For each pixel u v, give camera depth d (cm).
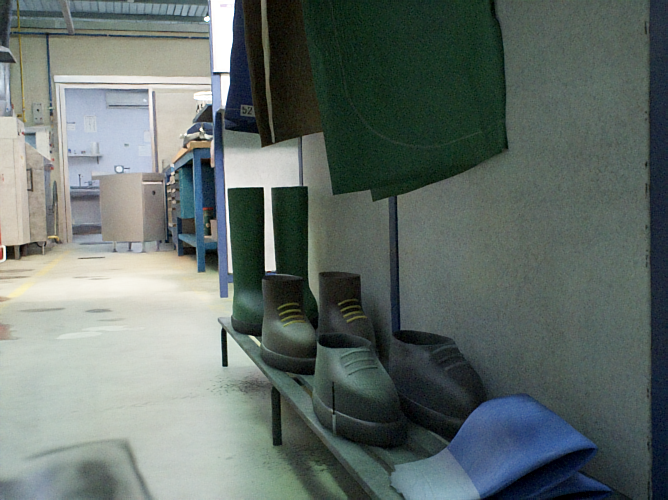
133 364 227.4
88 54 1077.1
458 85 114.7
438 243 130.1
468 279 119.4
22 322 320.7
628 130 80.6
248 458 140.0
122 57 1088.7
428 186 133.2
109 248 899.6
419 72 119.3
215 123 379.1
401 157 120.7
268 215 388.2
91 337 277.7
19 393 195.7
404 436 101.2
